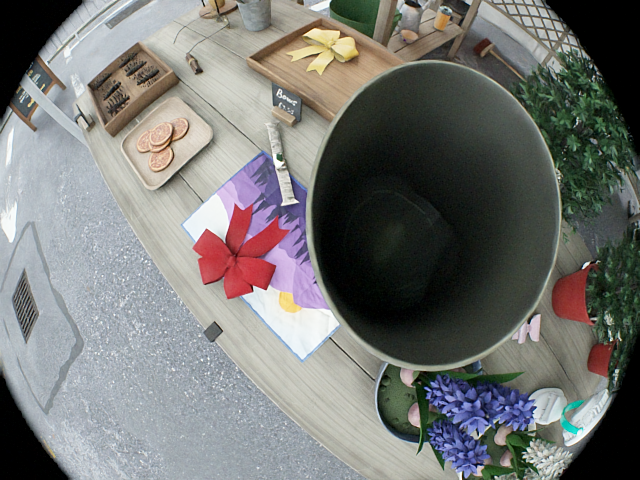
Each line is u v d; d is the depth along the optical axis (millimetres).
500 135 227
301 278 449
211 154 501
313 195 162
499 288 205
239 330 433
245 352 425
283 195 471
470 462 179
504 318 164
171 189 486
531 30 1194
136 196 485
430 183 358
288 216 472
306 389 413
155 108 533
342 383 415
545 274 157
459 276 296
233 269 432
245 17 537
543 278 156
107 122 521
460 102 232
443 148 297
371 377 428
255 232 465
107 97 512
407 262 356
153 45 596
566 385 391
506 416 191
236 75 547
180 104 519
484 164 265
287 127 512
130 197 484
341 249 346
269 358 424
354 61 548
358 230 353
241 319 437
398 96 224
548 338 420
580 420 240
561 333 420
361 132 241
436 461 376
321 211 232
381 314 316
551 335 421
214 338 428
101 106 540
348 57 524
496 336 151
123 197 485
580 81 140
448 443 227
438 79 212
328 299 148
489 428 326
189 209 477
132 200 483
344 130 199
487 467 280
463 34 1244
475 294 235
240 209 473
